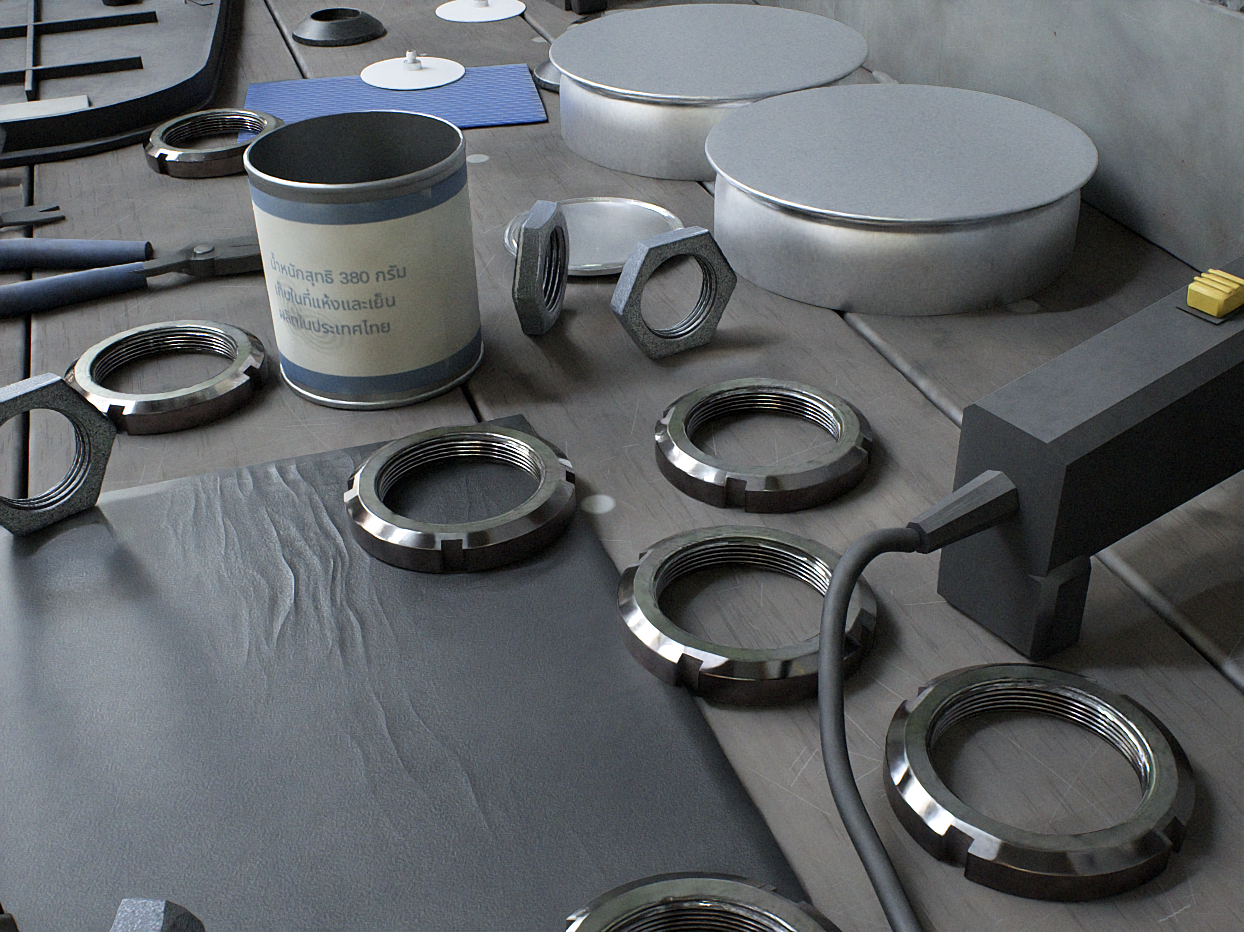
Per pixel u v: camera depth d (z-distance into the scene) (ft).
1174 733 1.163
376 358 1.604
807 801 1.111
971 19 2.278
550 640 1.266
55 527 1.437
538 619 1.292
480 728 1.174
